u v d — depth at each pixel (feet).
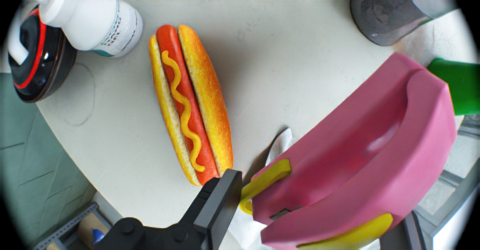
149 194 0.791
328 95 0.713
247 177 0.760
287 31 0.696
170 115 0.600
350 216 0.192
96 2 0.454
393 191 0.177
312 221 0.226
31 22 0.461
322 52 0.697
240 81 0.724
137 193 0.794
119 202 0.807
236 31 0.706
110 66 0.742
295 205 0.316
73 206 3.195
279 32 0.698
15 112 0.934
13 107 0.893
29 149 1.286
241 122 0.739
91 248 3.968
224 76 0.725
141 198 0.796
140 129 0.763
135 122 0.761
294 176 0.303
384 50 0.678
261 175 0.343
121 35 0.607
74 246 3.655
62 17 0.370
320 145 0.286
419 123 0.170
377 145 0.271
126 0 0.709
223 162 0.610
